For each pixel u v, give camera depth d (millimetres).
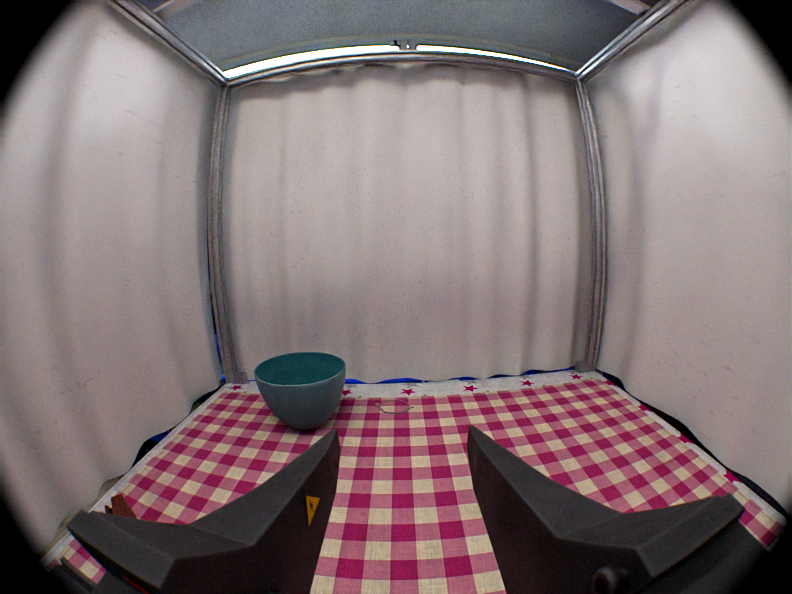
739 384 254
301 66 598
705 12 135
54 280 225
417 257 742
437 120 669
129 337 413
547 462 416
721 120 229
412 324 776
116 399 353
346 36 1583
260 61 1018
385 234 728
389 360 787
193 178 594
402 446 502
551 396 637
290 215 712
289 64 596
